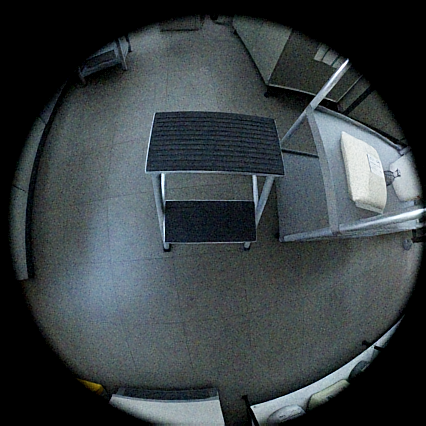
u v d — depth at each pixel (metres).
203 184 0.938
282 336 0.868
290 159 0.851
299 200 0.823
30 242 0.747
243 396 0.772
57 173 0.847
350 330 0.915
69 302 0.755
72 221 0.827
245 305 0.875
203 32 1.199
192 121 0.472
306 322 0.893
